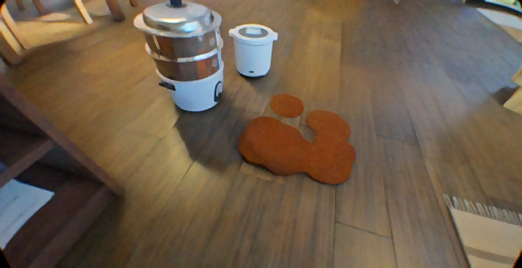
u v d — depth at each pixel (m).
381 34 1.489
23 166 0.338
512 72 1.190
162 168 0.615
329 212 0.552
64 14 1.379
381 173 0.649
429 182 0.636
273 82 0.969
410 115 0.860
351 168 0.648
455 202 0.595
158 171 0.607
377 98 0.931
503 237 0.527
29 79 0.873
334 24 1.576
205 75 0.672
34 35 1.149
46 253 0.399
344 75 1.055
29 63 0.956
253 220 0.526
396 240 0.512
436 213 0.568
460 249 0.508
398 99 0.936
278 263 0.463
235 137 0.718
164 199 0.550
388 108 0.885
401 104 0.911
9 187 0.464
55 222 0.426
